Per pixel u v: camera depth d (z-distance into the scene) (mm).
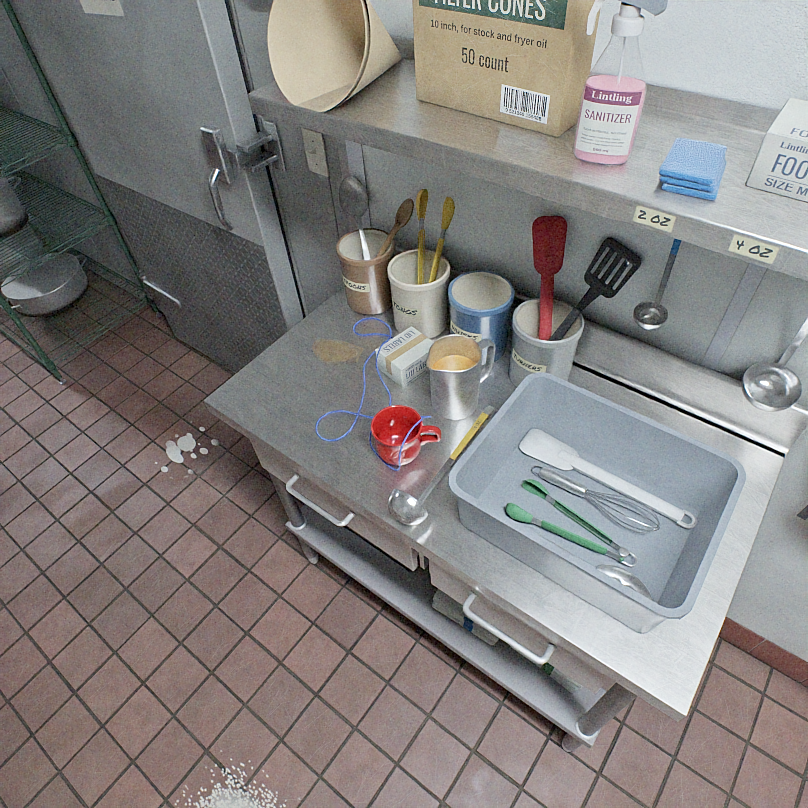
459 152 801
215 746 1561
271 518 2037
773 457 1056
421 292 1210
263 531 2004
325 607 1813
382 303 1374
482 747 1524
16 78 2164
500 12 744
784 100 746
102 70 1578
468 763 1501
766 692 1561
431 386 1134
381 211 1388
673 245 934
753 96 766
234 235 1722
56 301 2637
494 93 827
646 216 691
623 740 1511
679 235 682
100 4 1383
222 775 1513
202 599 1850
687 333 1080
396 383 1241
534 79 773
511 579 934
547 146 791
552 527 963
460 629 1477
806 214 647
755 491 1011
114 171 1953
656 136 794
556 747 1512
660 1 597
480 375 1186
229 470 2187
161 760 1544
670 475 990
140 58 1431
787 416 1019
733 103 783
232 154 1431
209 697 1649
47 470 2239
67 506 2120
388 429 1119
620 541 964
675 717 808
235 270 1868
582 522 980
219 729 1590
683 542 954
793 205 661
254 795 1479
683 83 810
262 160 1457
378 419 1073
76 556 1979
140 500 2120
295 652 1722
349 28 975
